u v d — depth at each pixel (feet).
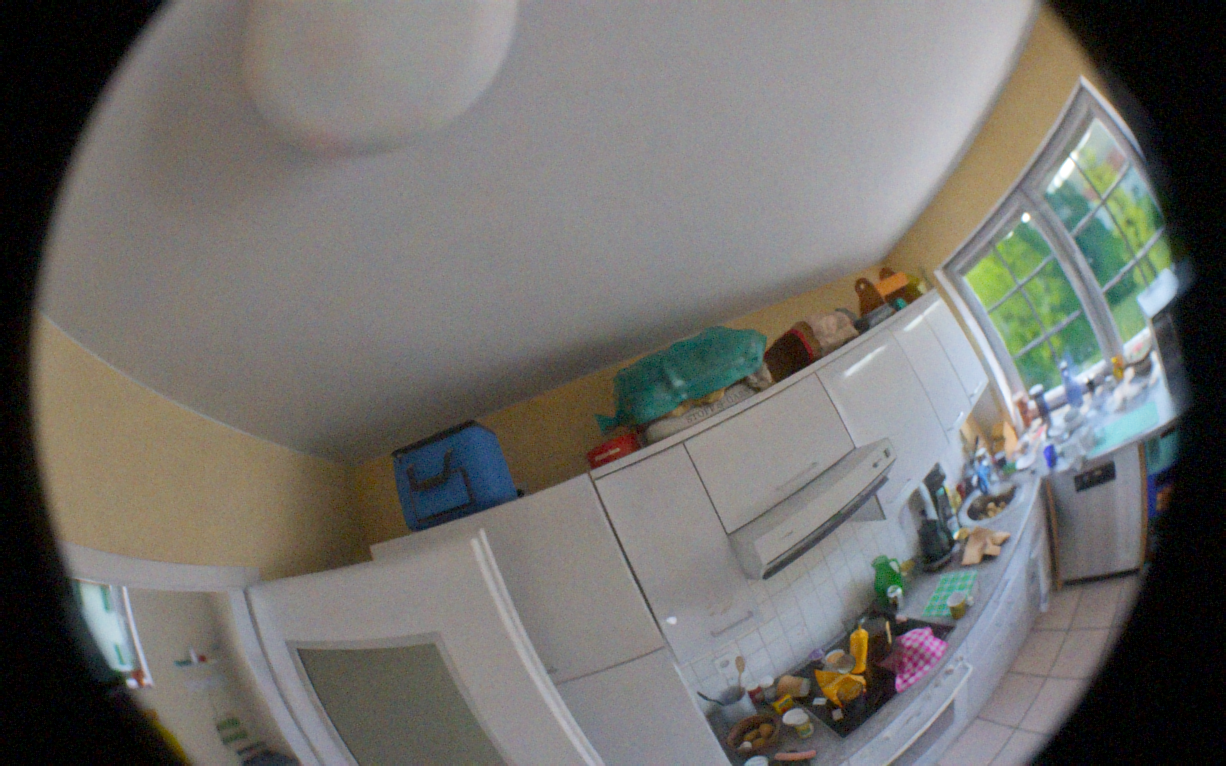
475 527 2.074
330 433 3.000
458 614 1.435
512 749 1.030
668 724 1.425
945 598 1.943
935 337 3.762
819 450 3.119
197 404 1.388
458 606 1.457
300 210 1.085
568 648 1.726
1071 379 1.594
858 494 2.342
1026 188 1.730
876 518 2.897
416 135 0.942
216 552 1.127
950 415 3.199
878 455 2.480
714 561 2.709
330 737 0.768
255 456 2.144
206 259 0.819
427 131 0.963
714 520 2.875
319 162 0.957
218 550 1.162
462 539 1.696
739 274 3.818
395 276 1.843
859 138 2.092
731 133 1.834
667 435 3.304
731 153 2.014
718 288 3.939
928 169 2.843
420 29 0.506
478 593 1.497
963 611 1.457
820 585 3.343
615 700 1.539
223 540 1.275
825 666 2.418
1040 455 1.995
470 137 1.302
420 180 1.379
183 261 0.687
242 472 1.869
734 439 3.200
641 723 1.439
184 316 0.885
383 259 1.681
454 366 3.087
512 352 3.339
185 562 0.725
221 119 0.401
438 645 1.337
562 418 4.425
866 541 3.530
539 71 1.117
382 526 3.698
